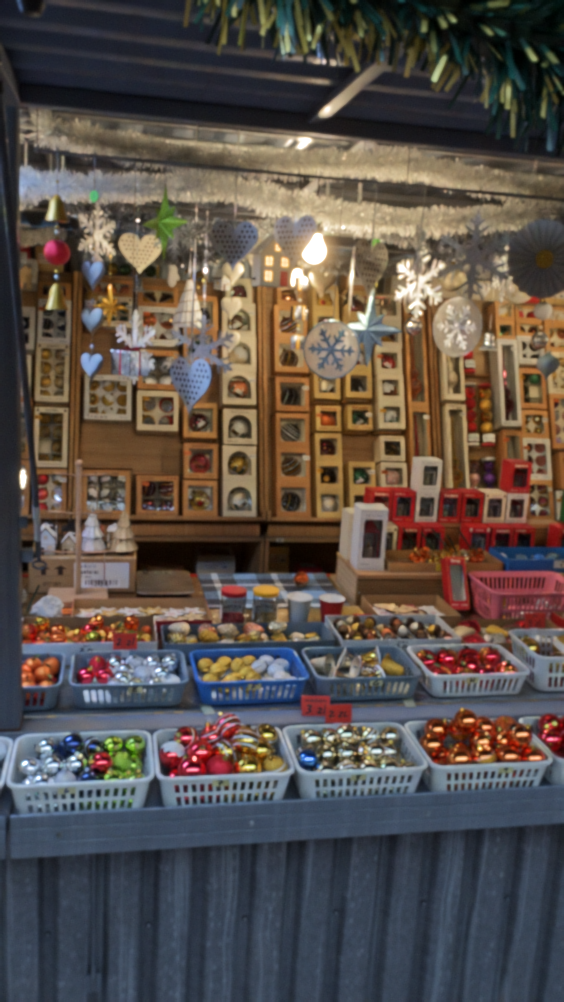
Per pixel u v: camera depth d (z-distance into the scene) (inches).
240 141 89.35
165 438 153.45
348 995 76.11
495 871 76.24
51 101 53.14
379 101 52.05
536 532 111.93
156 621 86.40
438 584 100.04
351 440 160.42
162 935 71.10
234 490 151.87
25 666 71.24
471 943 77.48
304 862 72.28
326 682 72.35
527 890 77.25
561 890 77.97
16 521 61.56
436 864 75.04
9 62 47.53
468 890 76.91
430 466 109.96
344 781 60.20
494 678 75.46
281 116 55.90
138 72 49.09
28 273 134.67
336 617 89.36
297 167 69.92
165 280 158.48
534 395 169.41
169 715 69.02
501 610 93.56
